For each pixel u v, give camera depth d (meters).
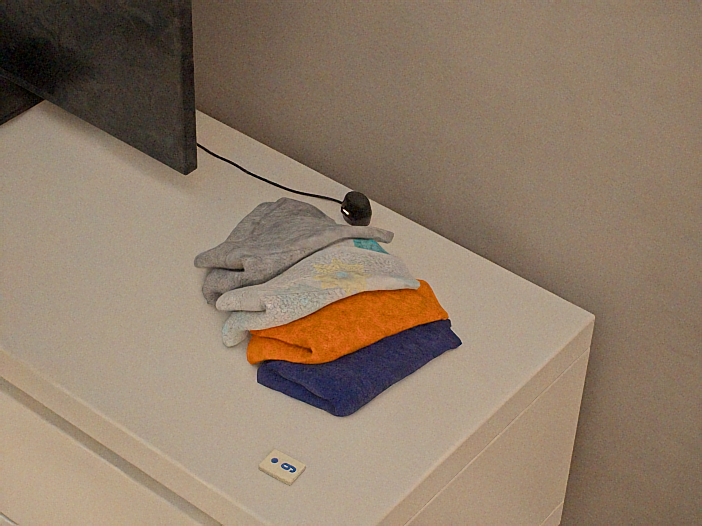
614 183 1.688
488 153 1.784
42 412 1.720
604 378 1.843
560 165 1.724
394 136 1.867
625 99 1.624
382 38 1.801
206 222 1.856
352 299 1.670
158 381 1.657
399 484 1.561
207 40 1.997
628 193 1.683
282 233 1.751
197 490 1.571
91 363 1.674
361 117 1.887
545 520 1.922
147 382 1.656
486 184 1.810
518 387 1.668
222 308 1.694
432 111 1.807
